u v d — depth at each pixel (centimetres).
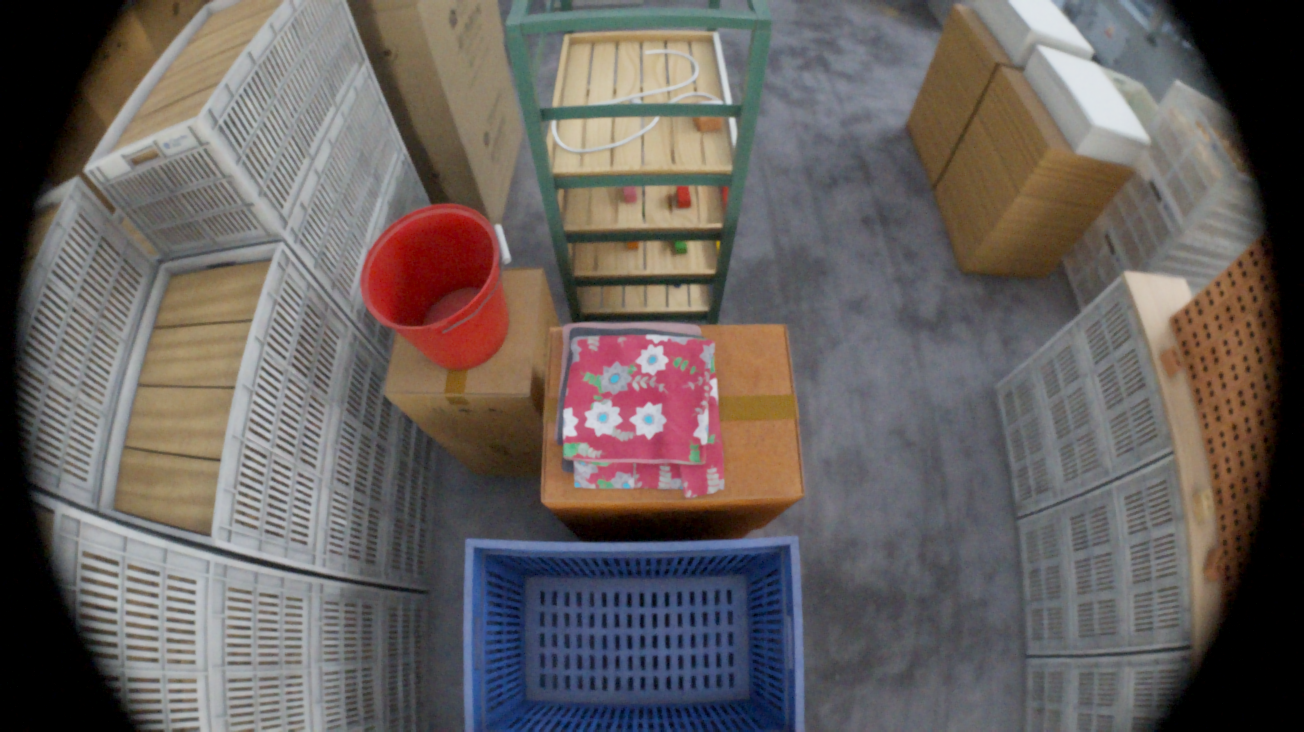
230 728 59.2
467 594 92.7
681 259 155.6
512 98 225.8
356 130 123.9
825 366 198.3
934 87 216.7
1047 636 139.2
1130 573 105.4
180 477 77.0
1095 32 291.0
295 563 93.3
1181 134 125.2
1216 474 87.0
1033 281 215.4
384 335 147.2
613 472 97.1
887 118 257.0
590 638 121.4
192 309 92.1
